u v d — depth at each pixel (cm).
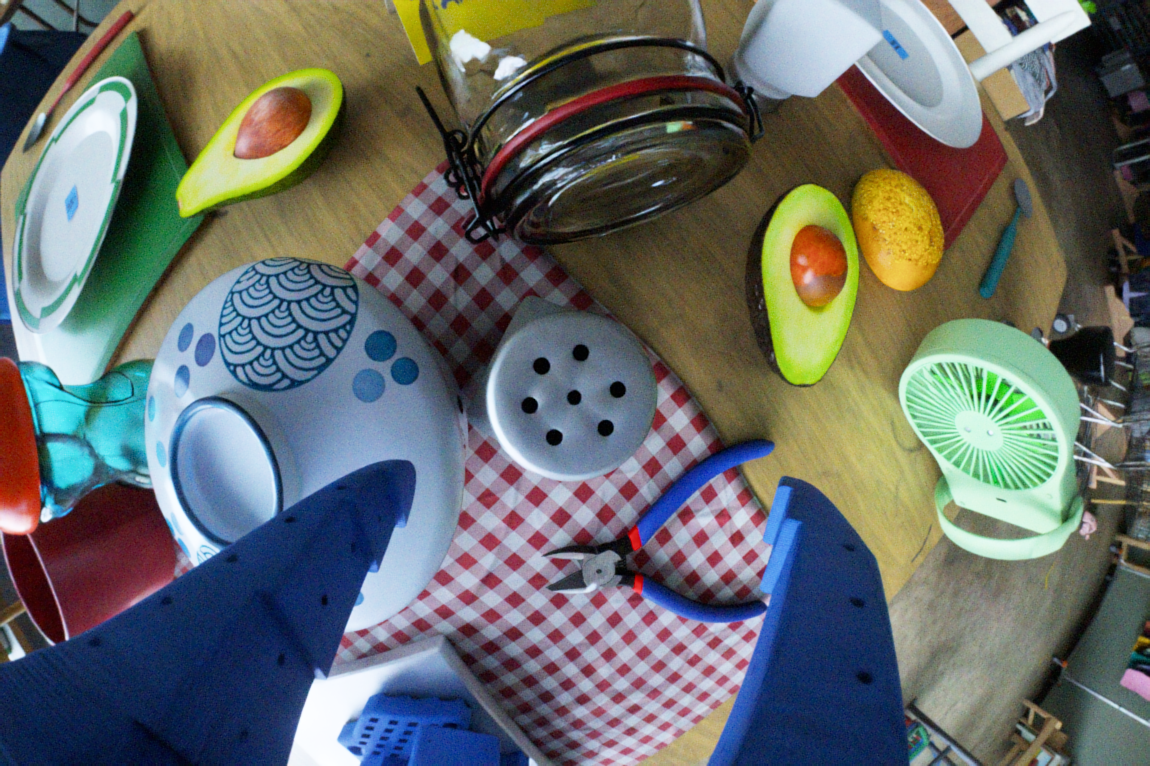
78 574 9.1
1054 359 10.5
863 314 20.4
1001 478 15.5
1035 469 12.4
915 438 21.3
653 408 9.5
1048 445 13.1
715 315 19.5
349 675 16.9
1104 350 11.8
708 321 19.5
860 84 19.4
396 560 9.8
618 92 8.8
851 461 20.7
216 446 8.3
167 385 8.6
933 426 20.7
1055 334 117.7
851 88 19.3
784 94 17.2
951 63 18.8
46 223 13.2
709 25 18.8
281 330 9.0
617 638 19.7
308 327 9.2
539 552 19.1
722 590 20.2
